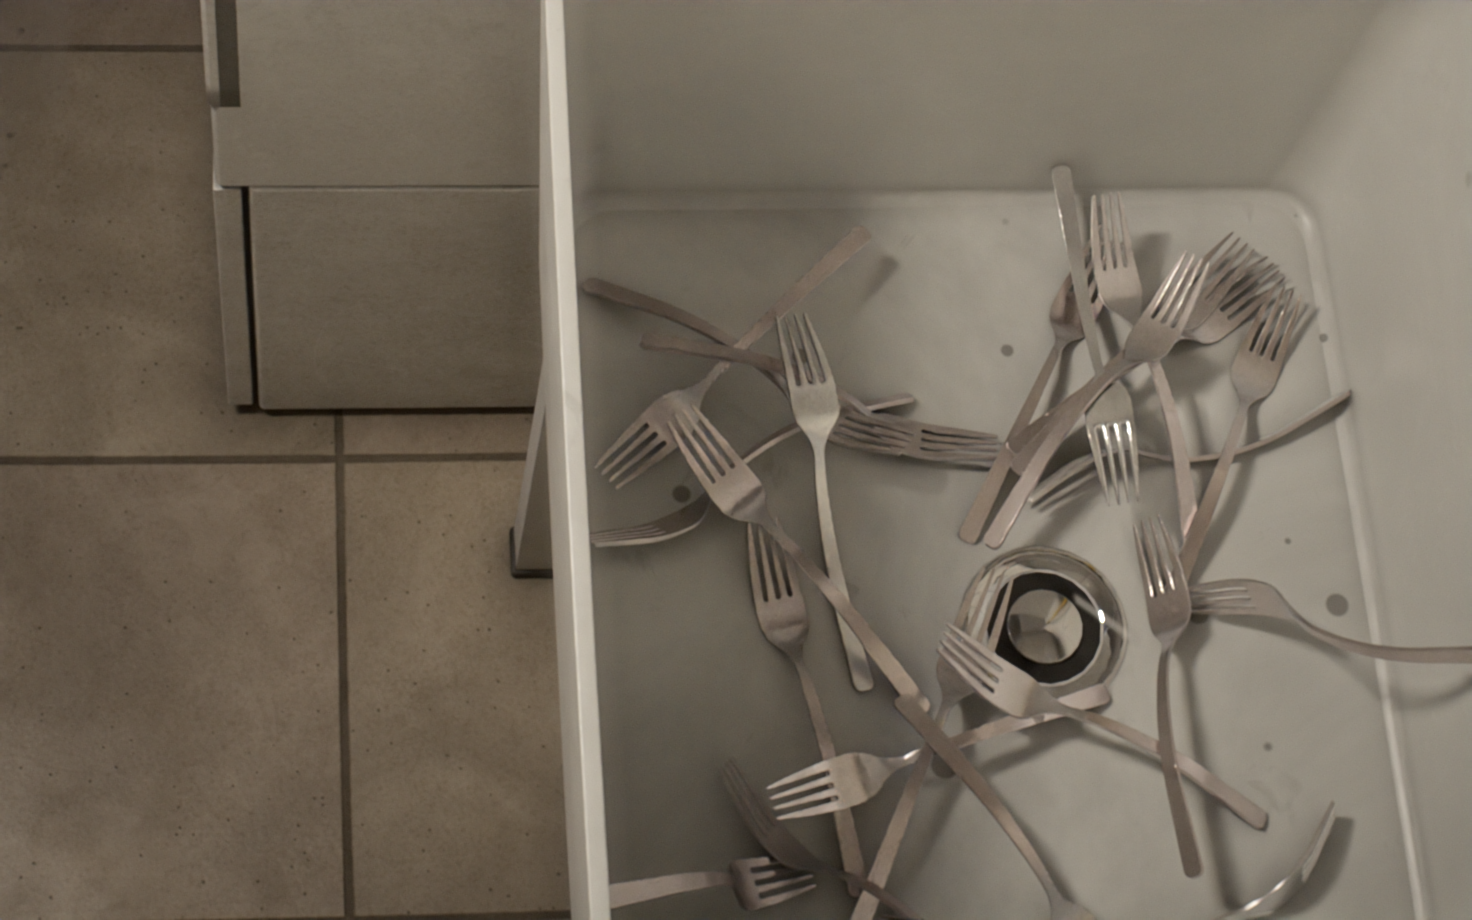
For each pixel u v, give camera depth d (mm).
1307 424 1649
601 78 1548
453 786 2016
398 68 1714
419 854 1987
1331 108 1647
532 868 1996
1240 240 1701
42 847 1944
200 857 1960
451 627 2073
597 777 1171
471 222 1891
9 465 2077
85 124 2222
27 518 2059
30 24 2256
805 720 1516
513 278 1966
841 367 1621
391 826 1994
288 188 1831
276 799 1989
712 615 1537
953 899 1480
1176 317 1659
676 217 1650
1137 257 1685
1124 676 1556
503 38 1696
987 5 1529
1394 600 1580
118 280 2163
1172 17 1556
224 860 1962
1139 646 1566
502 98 1756
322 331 2012
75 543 2056
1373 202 1632
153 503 2082
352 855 1979
